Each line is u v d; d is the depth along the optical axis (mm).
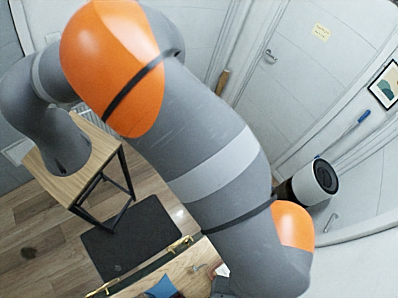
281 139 1782
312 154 1458
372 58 771
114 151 715
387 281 165
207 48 1579
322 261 413
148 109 154
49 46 219
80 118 749
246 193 182
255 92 1806
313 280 366
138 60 137
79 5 608
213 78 1893
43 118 395
